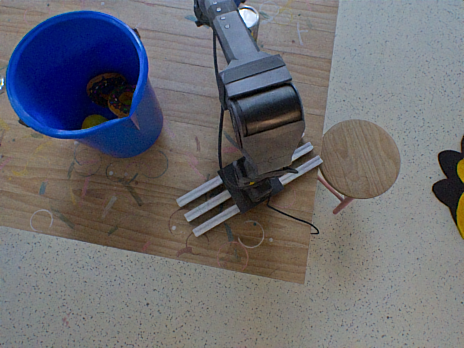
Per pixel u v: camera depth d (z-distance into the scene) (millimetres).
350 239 1509
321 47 895
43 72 660
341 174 1117
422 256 1490
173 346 1401
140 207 789
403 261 1485
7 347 1401
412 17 1795
